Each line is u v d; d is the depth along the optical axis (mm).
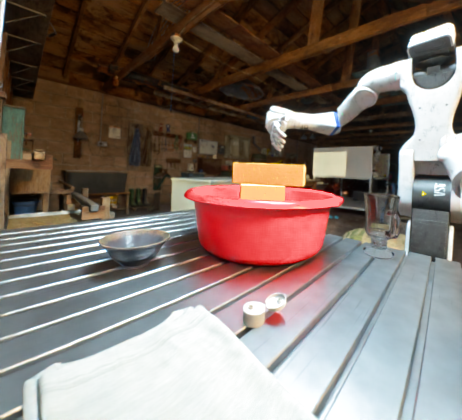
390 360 219
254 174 539
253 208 382
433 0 3227
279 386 176
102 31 3311
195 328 243
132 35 3381
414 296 341
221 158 6429
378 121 6124
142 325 257
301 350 231
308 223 436
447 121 679
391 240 1823
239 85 4420
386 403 174
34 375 182
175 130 5331
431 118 707
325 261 475
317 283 378
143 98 4847
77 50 3510
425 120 718
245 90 4527
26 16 1404
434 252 675
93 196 4103
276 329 262
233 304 309
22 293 304
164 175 4688
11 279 332
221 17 2157
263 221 407
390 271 432
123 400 159
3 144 1065
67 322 252
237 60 4425
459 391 182
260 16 3725
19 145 1694
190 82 4918
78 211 1811
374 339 248
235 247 423
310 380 196
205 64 4503
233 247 424
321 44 2467
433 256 674
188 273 395
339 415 165
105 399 159
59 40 3267
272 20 3816
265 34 3958
